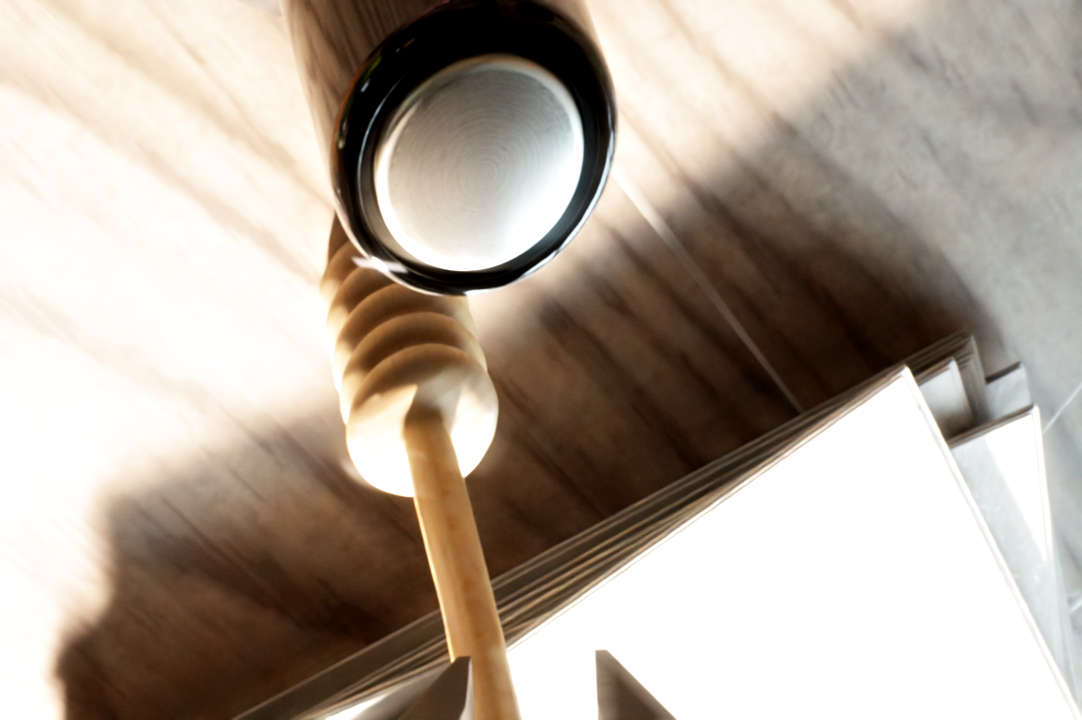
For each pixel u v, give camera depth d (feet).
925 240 1.164
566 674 1.188
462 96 0.740
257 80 1.023
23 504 1.113
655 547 1.159
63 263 1.048
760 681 1.225
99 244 1.047
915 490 1.181
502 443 1.166
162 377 1.094
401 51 0.732
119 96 1.011
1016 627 1.255
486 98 0.742
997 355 1.218
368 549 1.181
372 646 1.215
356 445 1.031
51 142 1.014
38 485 1.110
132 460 1.116
